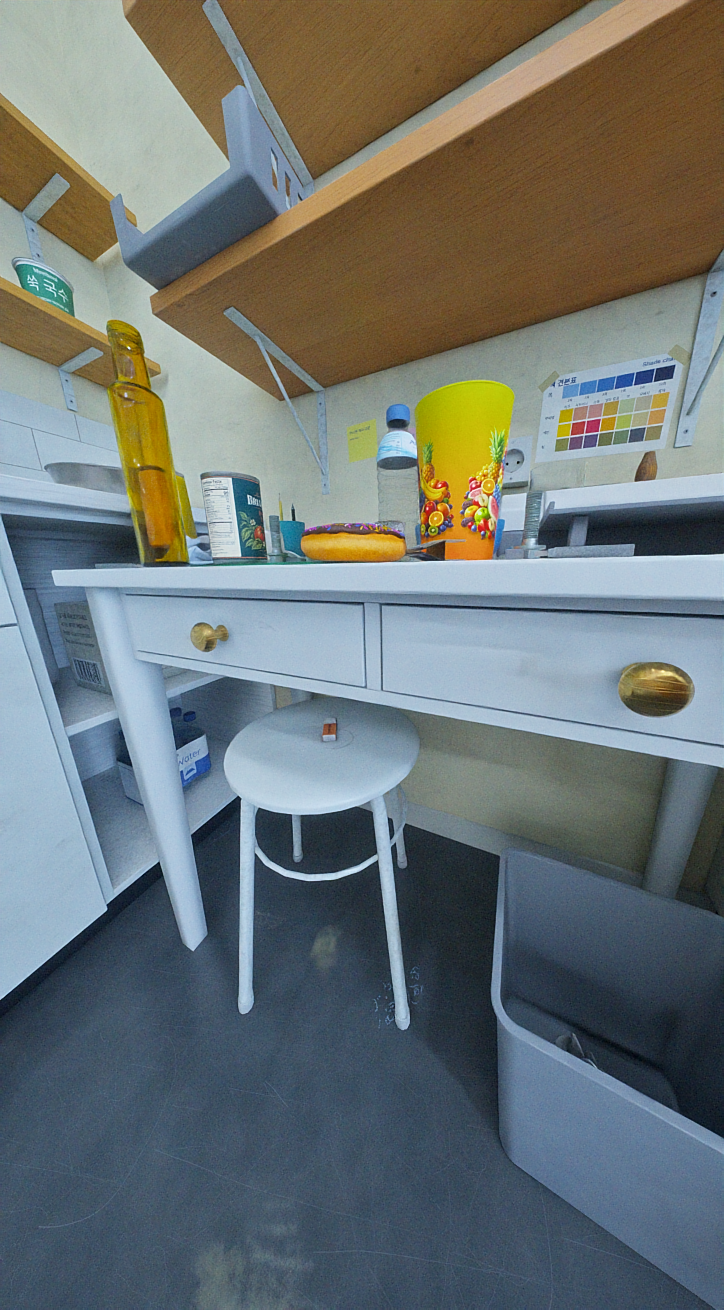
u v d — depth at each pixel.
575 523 0.252
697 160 0.312
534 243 0.390
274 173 0.599
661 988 0.426
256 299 0.464
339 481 0.737
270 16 0.429
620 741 0.213
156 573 0.321
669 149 0.303
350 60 0.467
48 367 0.806
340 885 0.718
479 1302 0.310
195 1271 0.326
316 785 0.408
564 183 0.329
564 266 0.421
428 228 0.371
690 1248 0.291
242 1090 0.438
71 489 0.479
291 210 0.367
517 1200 0.359
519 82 0.267
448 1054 0.467
